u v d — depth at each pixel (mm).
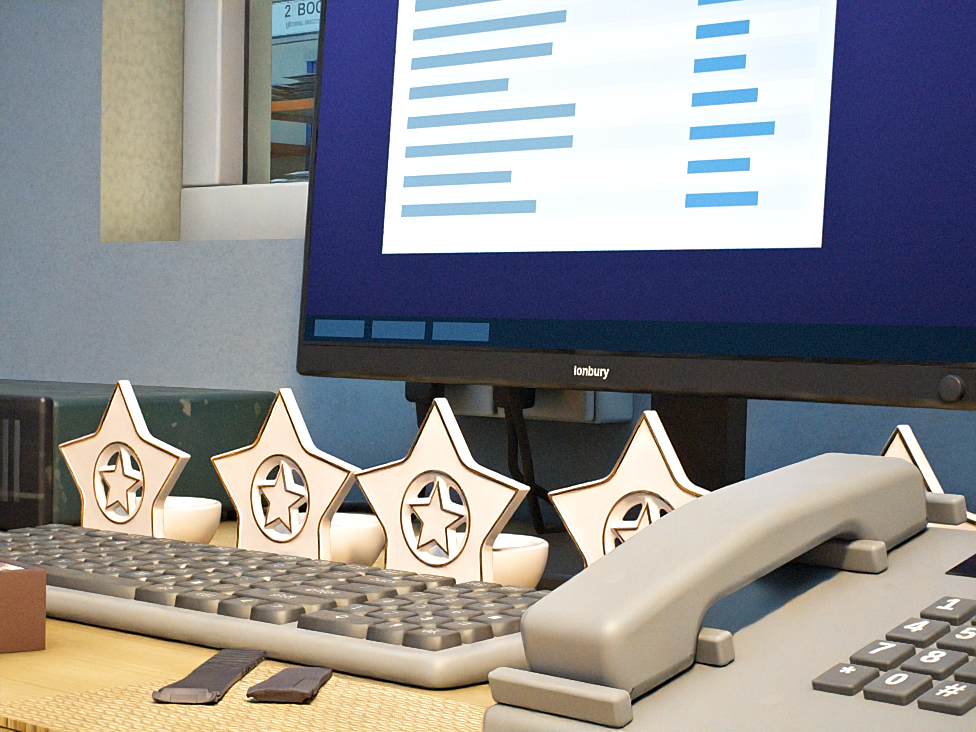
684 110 1144
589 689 667
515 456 1434
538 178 1221
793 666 682
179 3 1958
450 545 1028
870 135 1053
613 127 1181
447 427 1027
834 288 1063
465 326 1258
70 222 1931
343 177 1349
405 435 1622
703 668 695
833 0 1075
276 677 806
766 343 1093
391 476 1054
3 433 1343
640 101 1167
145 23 1930
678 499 919
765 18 1107
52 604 1005
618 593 686
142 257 1855
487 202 1251
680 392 1136
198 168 1946
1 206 2011
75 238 1926
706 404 1232
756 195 1104
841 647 689
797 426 1365
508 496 1001
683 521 729
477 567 1015
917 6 1038
